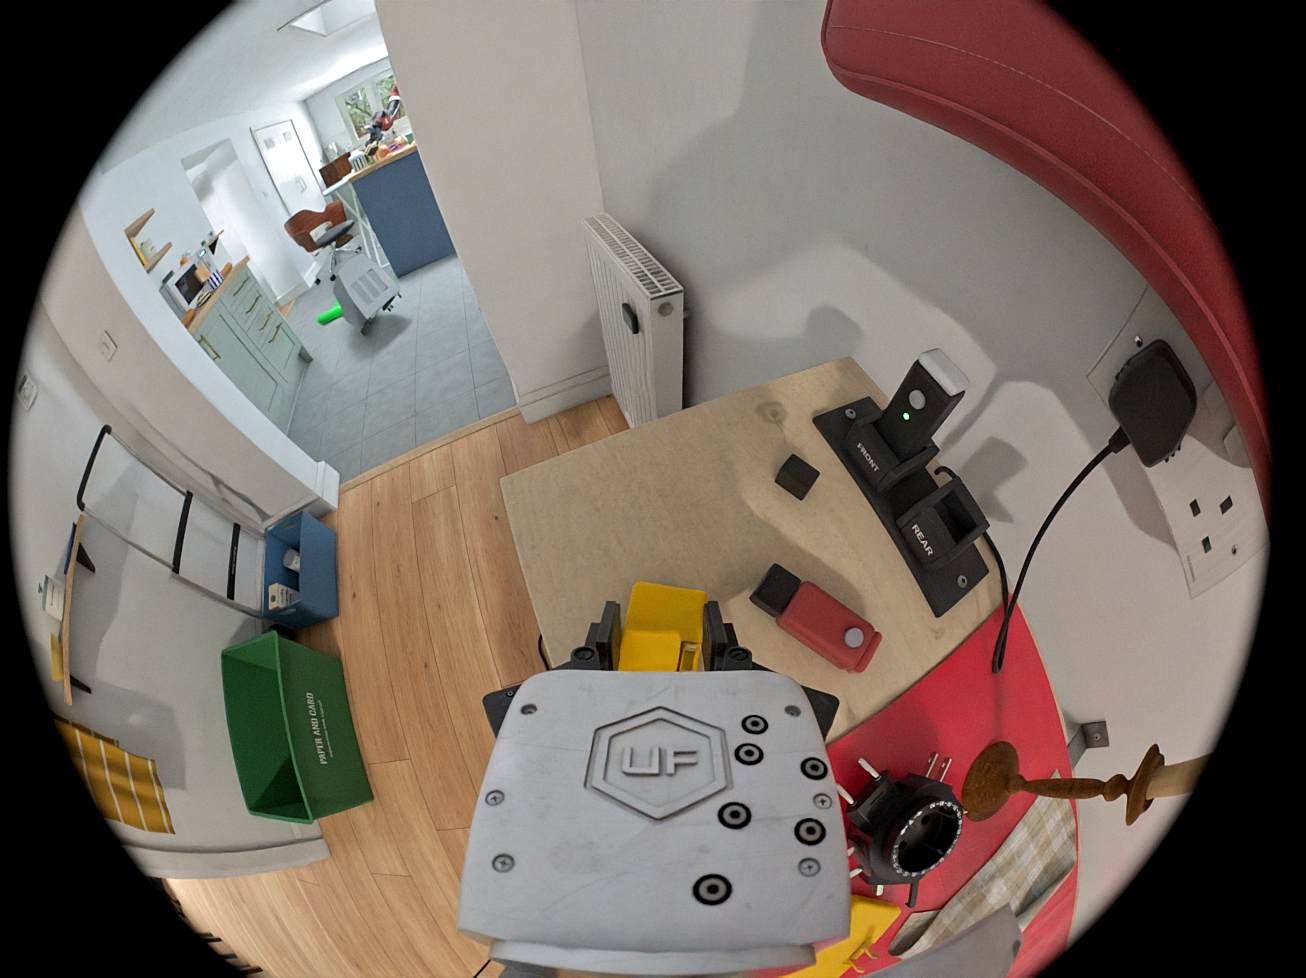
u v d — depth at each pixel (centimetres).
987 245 14.7
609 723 10.0
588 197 81.7
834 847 5.4
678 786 7.8
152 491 55.7
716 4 17.4
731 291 49.9
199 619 65.3
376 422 152.2
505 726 9.9
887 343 28.1
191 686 49.8
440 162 59.1
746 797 7.2
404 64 34.5
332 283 253.0
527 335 111.9
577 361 128.9
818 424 26.6
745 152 31.5
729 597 21.8
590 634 18.0
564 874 5.2
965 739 15.0
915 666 18.3
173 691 41.0
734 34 19.7
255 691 75.9
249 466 93.3
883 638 19.5
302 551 100.7
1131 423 6.9
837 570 21.9
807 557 22.5
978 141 6.2
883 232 22.5
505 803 7.1
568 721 10.1
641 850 5.9
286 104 148.7
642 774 8.2
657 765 8.4
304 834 57.7
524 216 79.9
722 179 38.0
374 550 121.0
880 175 19.4
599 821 6.7
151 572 48.7
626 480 26.1
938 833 10.6
